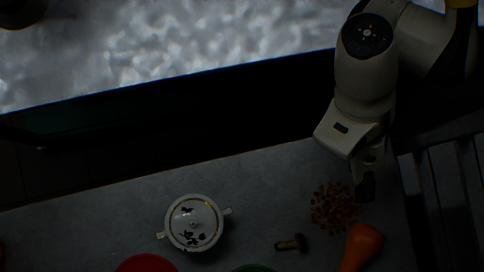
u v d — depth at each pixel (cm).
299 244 163.2
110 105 233.1
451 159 160.0
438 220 161.1
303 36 166.7
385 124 122.4
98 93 169.7
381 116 121.0
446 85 117.9
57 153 256.7
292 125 253.5
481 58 249.6
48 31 168.4
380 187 165.0
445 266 161.8
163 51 168.0
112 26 167.9
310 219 166.0
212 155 255.1
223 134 254.5
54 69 169.0
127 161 256.2
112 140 255.8
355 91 116.1
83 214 167.5
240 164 165.6
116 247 167.8
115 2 167.5
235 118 254.0
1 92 169.8
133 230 167.4
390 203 165.1
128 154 256.0
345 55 112.3
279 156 165.2
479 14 164.9
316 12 166.2
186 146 255.2
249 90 231.4
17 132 216.0
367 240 159.2
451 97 251.0
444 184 160.5
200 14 167.1
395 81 116.9
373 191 133.0
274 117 253.5
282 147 165.0
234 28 167.1
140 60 168.3
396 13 116.0
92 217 167.5
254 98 233.2
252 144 254.4
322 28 166.4
